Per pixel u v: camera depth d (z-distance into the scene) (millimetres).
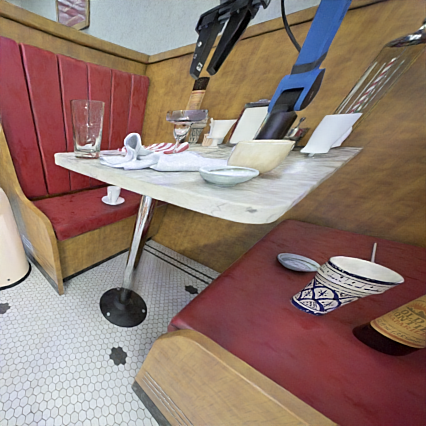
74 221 865
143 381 602
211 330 417
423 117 669
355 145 765
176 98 1132
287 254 642
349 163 787
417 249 724
